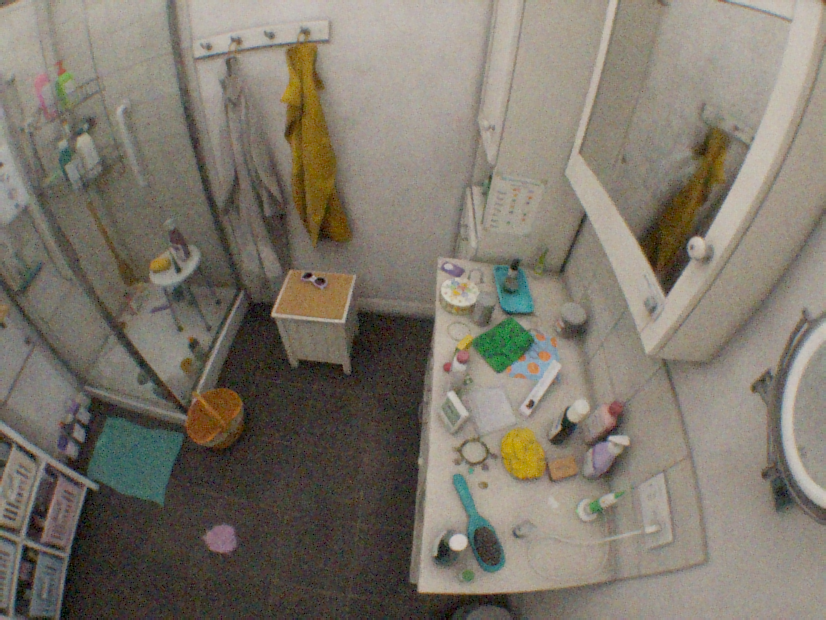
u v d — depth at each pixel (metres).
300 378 1.878
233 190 1.455
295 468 1.565
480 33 0.984
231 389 1.800
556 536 0.674
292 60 1.034
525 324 1.073
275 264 1.728
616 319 0.838
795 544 0.197
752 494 0.316
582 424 0.852
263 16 0.945
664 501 0.513
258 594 1.162
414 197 1.569
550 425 0.860
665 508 0.503
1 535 0.607
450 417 0.823
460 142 1.342
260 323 2.099
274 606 1.137
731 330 0.416
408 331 2.119
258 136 1.253
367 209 1.638
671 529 0.470
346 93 1.211
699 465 0.461
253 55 1.071
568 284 1.177
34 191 0.560
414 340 2.080
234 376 1.853
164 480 1.419
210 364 1.748
